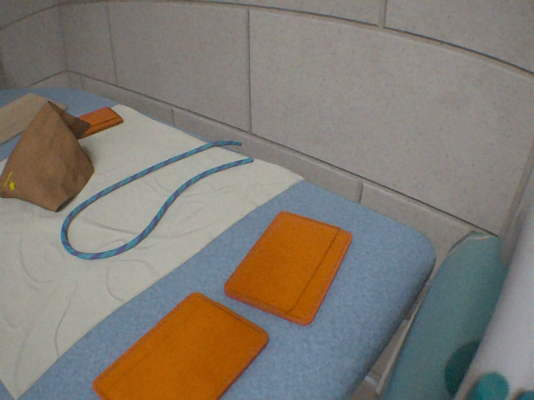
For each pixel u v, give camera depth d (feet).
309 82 1.659
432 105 1.355
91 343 0.798
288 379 0.754
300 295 0.909
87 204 1.186
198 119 2.274
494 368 0.345
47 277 0.943
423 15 1.201
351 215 1.179
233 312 0.867
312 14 1.477
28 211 1.168
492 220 1.403
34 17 2.638
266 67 1.766
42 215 1.148
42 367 0.725
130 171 1.361
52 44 2.934
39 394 0.670
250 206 1.205
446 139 1.383
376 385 0.807
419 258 1.032
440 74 1.275
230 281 0.941
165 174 1.345
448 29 1.170
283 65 1.700
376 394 0.759
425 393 0.547
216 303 0.886
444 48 1.216
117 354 0.782
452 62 1.223
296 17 1.530
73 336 0.805
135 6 2.138
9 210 1.171
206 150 1.479
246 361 0.767
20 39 2.628
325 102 1.659
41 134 1.177
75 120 1.340
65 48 3.017
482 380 0.311
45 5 2.669
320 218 1.166
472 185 1.398
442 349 0.607
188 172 1.355
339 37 1.458
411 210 1.641
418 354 0.648
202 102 2.176
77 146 1.276
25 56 2.755
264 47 1.714
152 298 0.914
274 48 1.683
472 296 0.684
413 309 1.903
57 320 0.836
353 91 1.545
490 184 1.344
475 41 1.128
